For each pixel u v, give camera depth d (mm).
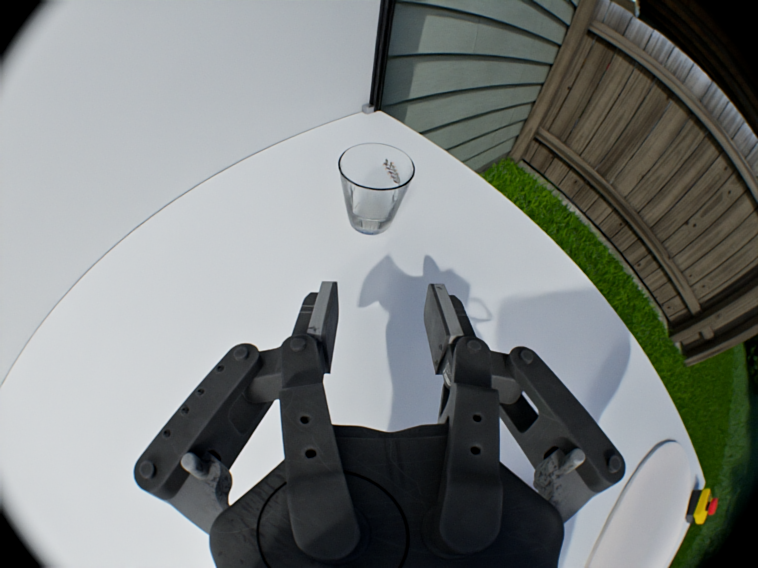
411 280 322
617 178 1211
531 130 1453
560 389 67
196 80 235
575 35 759
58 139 125
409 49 505
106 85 140
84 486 130
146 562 108
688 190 778
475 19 515
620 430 243
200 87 248
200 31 181
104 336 238
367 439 59
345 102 452
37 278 182
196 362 249
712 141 460
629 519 160
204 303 282
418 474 51
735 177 400
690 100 452
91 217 236
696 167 651
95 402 195
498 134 1330
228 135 344
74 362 208
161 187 315
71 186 180
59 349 207
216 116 303
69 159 156
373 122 480
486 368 77
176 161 306
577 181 1492
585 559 147
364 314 297
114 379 217
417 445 57
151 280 285
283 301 294
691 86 399
